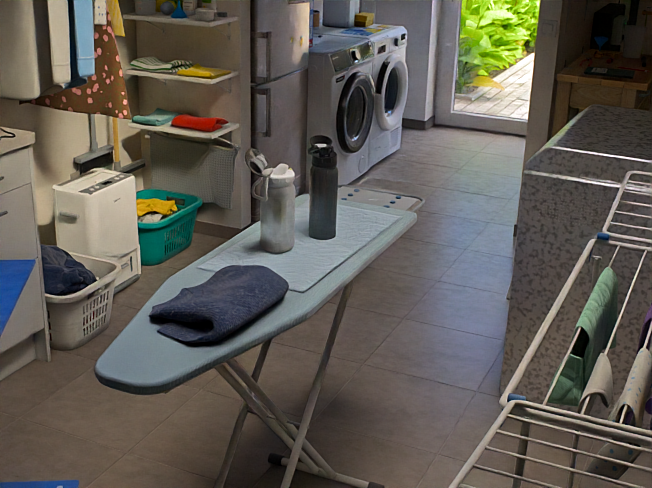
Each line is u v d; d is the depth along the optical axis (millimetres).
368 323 3995
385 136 6192
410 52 6925
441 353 3759
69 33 3468
